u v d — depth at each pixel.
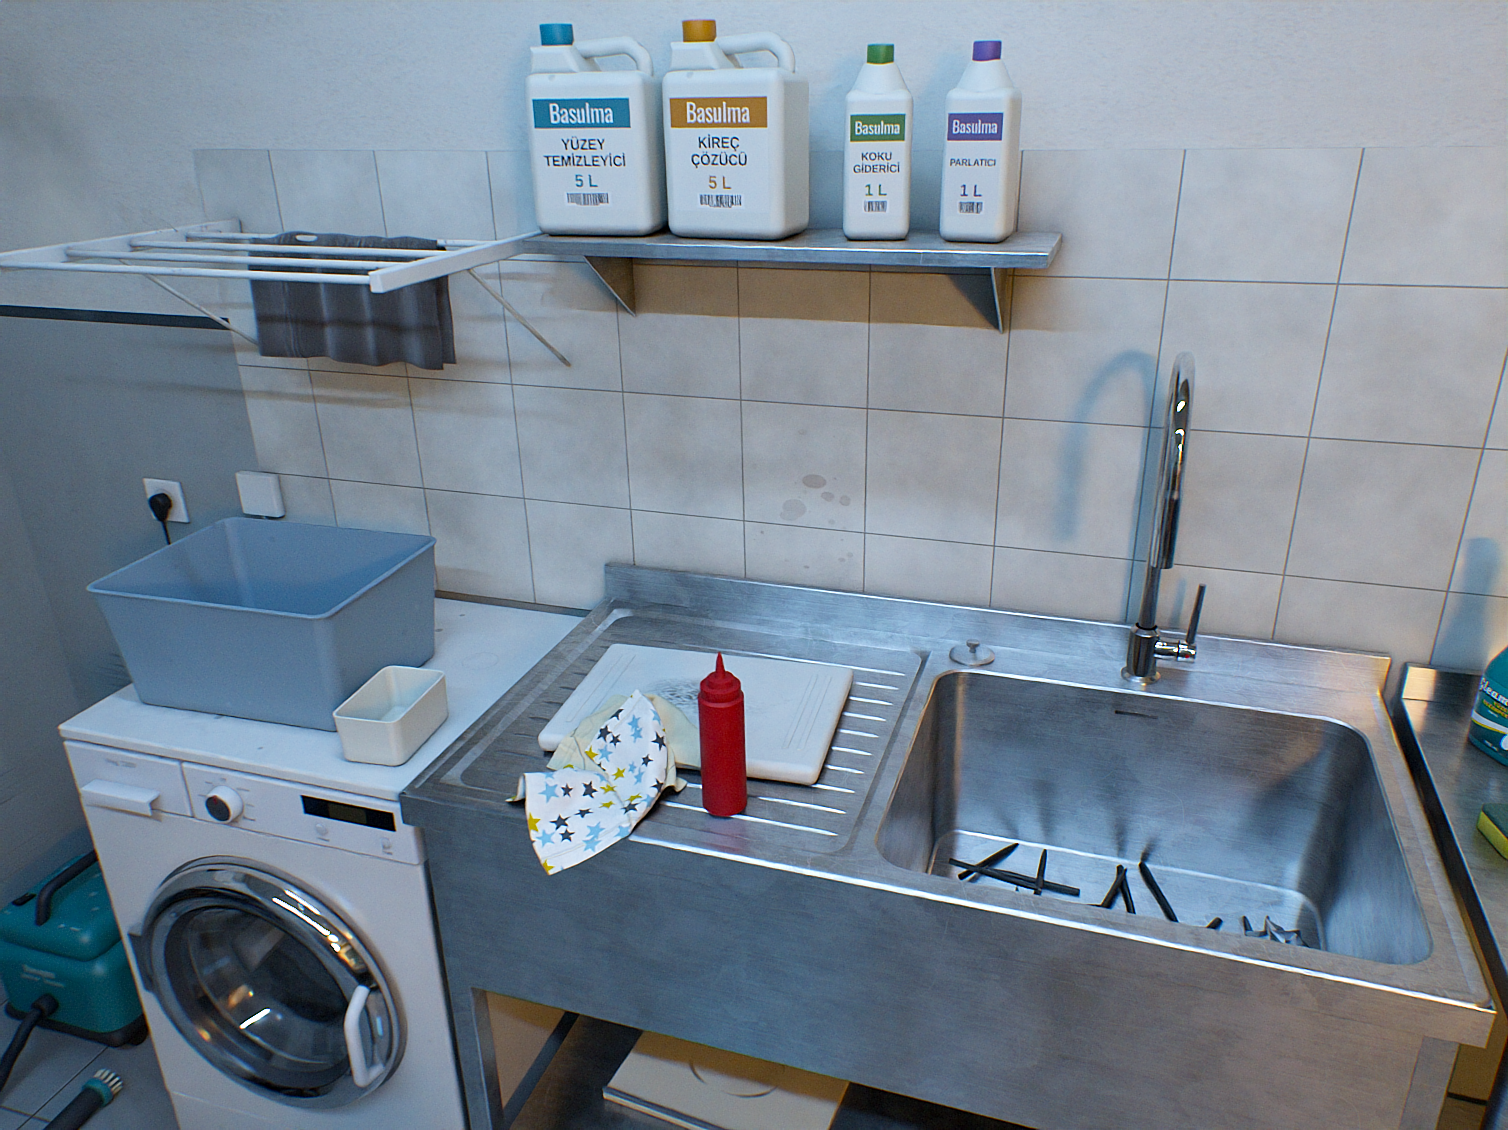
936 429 1.652
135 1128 2.031
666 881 1.328
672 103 1.439
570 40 1.495
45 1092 2.109
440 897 1.486
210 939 1.828
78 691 2.505
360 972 1.619
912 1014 1.286
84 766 1.683
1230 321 1.473
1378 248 1.390
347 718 1.526
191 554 1.821
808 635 1.791
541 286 1.765
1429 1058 1.118
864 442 1.695
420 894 1.566
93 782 1.678
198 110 1.847
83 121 1.926
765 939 1.314
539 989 1.470
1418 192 1.355
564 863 1.307
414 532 2.031
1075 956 1.178
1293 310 1.445
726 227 1.473
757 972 1.337
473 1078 1.609
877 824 1.327
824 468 1.732
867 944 1.268
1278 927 1.483
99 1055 2.186
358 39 1.713
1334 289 1.422
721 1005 1.377
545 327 1.790
